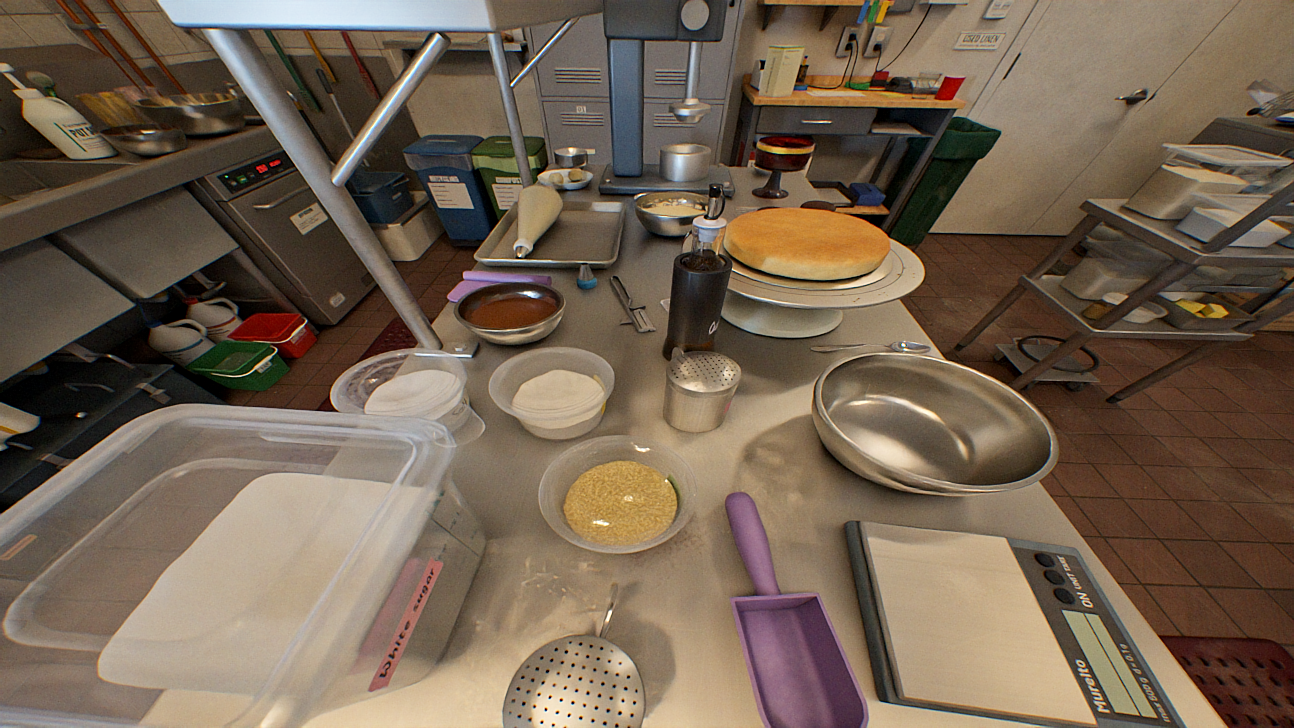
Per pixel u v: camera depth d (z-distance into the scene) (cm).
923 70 207.5
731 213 93.0
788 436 45.4
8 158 130.1
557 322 54.9
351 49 205.0
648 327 59.3
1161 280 113.5
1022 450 38.2
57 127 123.0
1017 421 39.9
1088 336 131.6
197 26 26.0
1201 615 108.3
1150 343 195.8
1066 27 191.8
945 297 224.7
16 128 131.4
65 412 122.4
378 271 43.2
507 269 72.7
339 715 27.4
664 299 66.0
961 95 216.0
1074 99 215.8
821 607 29.3
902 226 241.3
